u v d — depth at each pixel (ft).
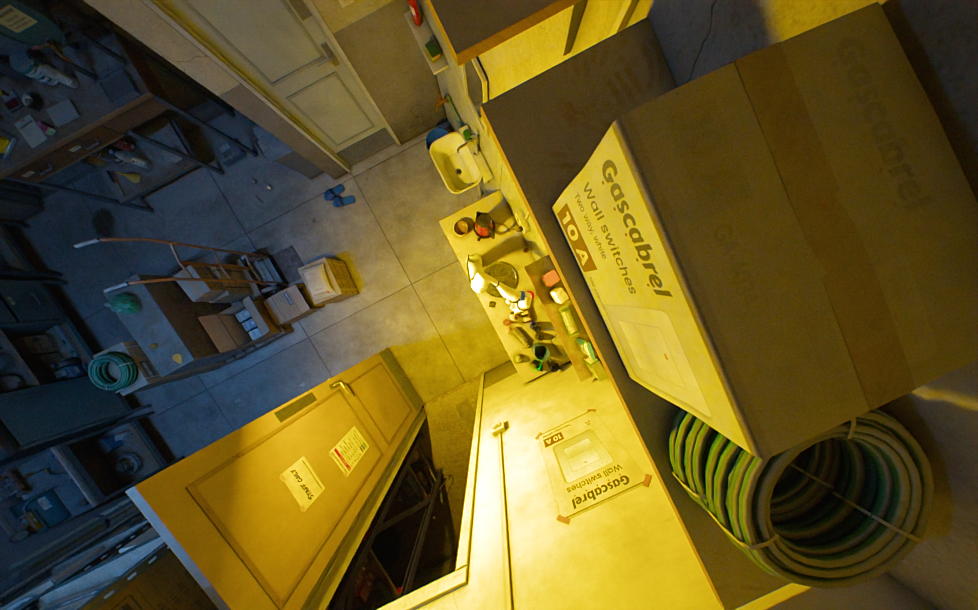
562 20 1.829
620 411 3.993
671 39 1.242
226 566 2.965
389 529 9.859
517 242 6.301
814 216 0.674
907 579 1.440
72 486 7.355
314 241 8.881
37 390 7.286
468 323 9.260
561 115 1.317
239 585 2.979
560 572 2.351
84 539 7.102
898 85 0.672
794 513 1.306
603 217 0.921
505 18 1.270
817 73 0.661
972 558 1.121
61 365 8.075
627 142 0.650
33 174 6.232
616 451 3.313
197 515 2.971
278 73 5.242
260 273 8.935
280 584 3.302
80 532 6.705
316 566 3.759
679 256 0.672
